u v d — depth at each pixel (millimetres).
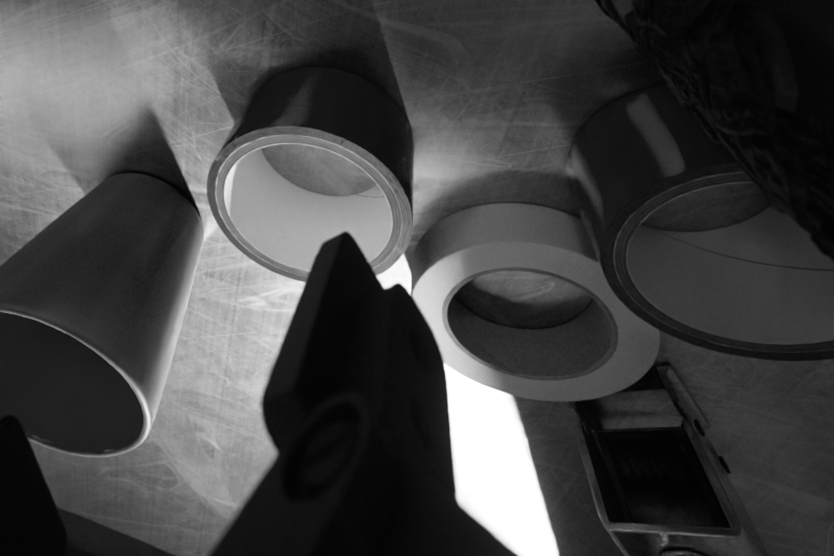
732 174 162
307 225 251
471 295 277
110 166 300
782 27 92
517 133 229
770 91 89
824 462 265
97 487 481
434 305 252
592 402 288
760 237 212
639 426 287
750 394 259
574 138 222
